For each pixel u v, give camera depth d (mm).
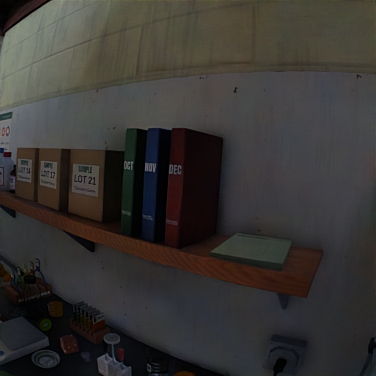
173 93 848
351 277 604
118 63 992
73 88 1126
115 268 982
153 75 912
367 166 588
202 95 800
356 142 600
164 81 863
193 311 826
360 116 592
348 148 610
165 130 635
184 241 623
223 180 774
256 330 726
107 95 988
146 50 927
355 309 593
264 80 709
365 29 580
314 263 545
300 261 559
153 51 912
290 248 656
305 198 666
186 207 617
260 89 716
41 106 1221
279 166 698
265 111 712
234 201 759
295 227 679
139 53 942
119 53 991
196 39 830
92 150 796
